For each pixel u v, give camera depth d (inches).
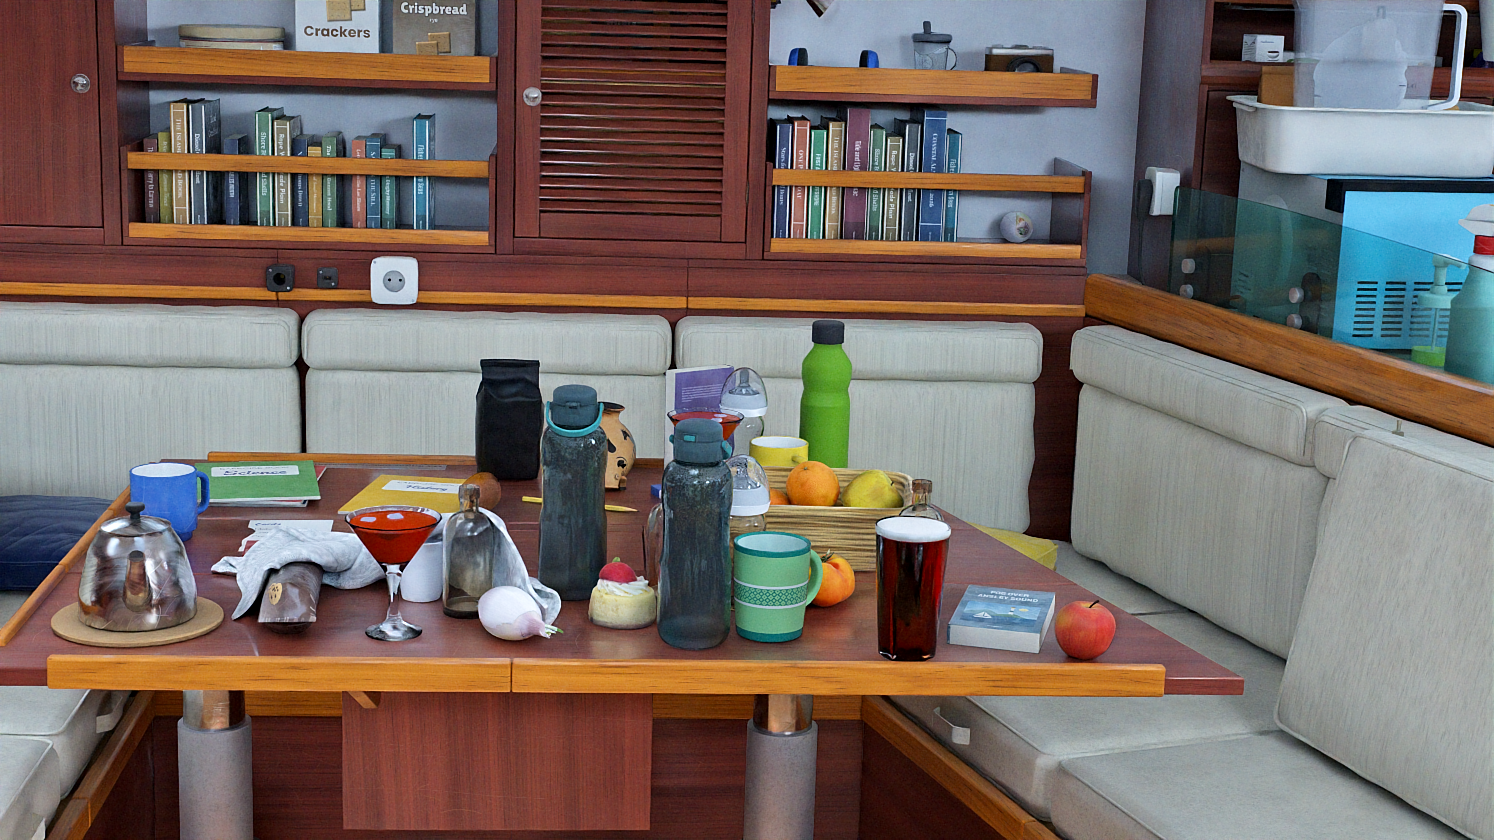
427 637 95.56
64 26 146.23
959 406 152.34
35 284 149.20
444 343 148.33
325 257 150.58
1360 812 107.52
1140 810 107.23
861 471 114.32
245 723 110.78
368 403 149.44
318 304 151.41
